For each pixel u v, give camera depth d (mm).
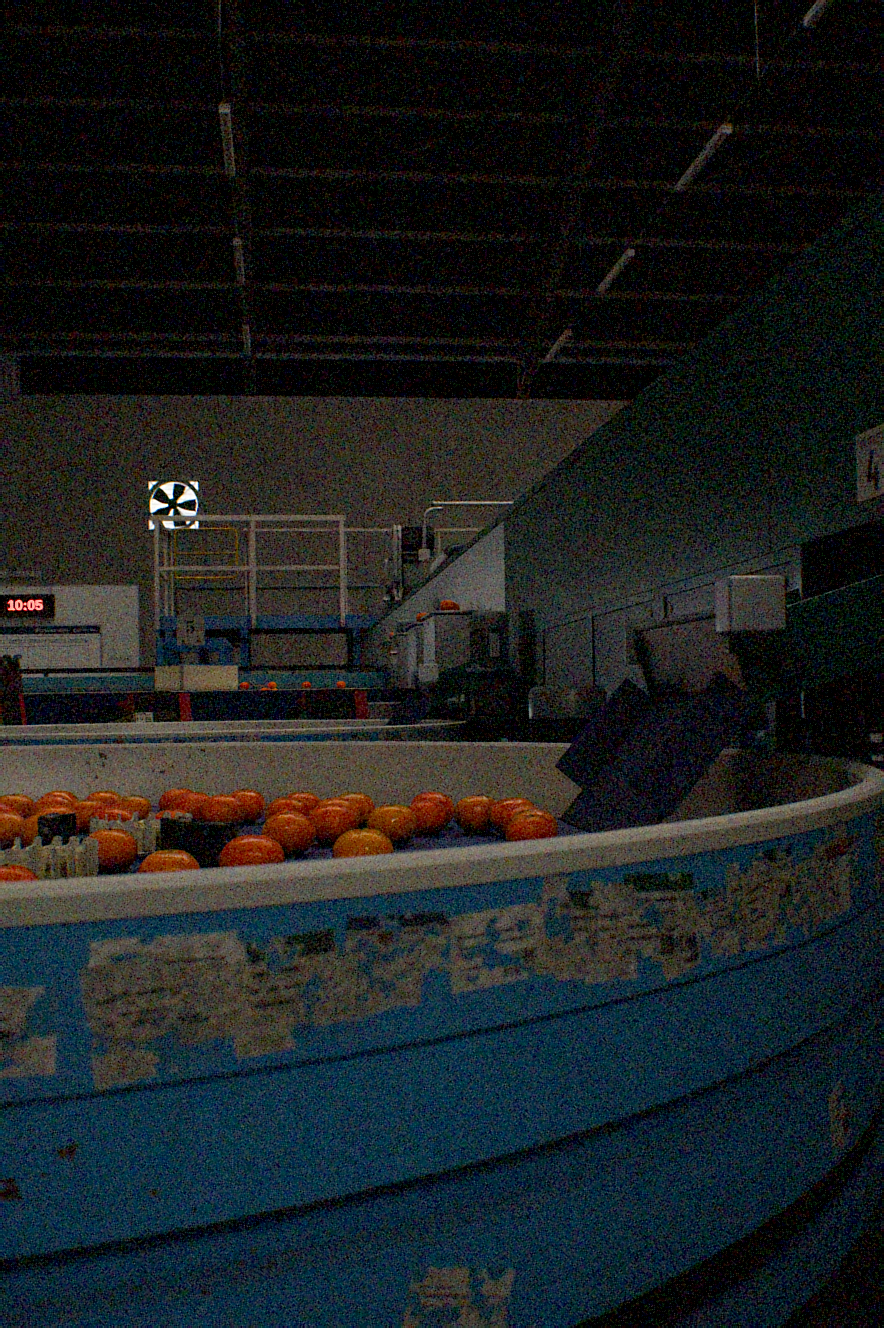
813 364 1847
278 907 591
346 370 22695
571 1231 683
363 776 2415
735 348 2164
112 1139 556
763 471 2048
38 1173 543
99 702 7195
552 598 3667
